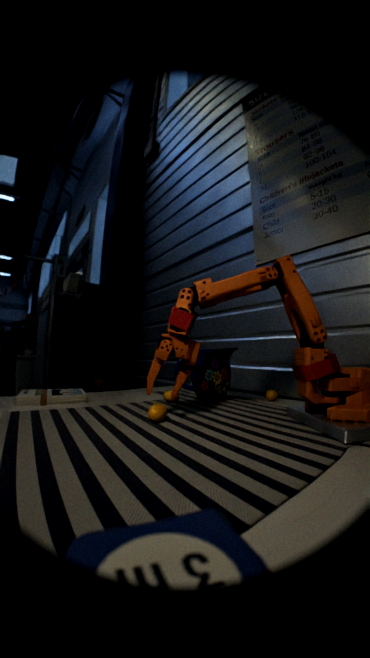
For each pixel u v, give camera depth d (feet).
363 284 1.491
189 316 1.081
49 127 15.896
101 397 1.804
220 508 0.481
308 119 1.781
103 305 4.135
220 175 2.729
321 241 1.723
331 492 0.519
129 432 0.991
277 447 0.834
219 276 2.619
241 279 1.111
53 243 16.785
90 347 4.547
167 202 3.671
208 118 3.002
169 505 0.490
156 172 4.095
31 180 21.534
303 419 1.123
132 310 4.304
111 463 0.688
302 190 1.860
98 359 4.113
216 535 0.257
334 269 1.657
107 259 4.190
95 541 0.234
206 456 0.766
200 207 2.989
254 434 0.990
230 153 2.613
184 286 3.123
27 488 0.494
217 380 1.666
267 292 2.116
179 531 0.264
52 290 2.527
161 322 3.525
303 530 0.392
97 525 0.405
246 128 2.395
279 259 1.105
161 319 3.513
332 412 0.960
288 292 1.116
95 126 9.945
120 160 4.323
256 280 1.092
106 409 1.392
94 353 4.589
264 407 1.515
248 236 2.335
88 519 0.420
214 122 2.917
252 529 0.413
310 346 1.073
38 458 0.668
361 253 1.517
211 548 0.233
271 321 2.061
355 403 1.025
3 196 14.346
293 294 1.078
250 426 1.108
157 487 0.566
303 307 1.045
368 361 1.434
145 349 3.827
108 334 4.226
